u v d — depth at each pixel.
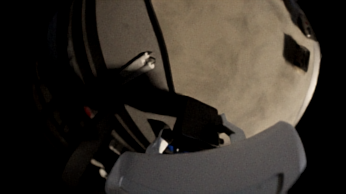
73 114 0.135
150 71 0.134
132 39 0.111
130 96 0.181
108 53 0.136
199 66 0.109
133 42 0.113
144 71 0.123
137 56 0.125
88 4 0.053
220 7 0.062
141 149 0.442
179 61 0.111
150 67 0.117
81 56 0.157
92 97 0.214
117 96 0.188
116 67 0.149
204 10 0.070
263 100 0.102
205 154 0.056
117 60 0.139
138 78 0.148
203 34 0.086
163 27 0.091
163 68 0.125
